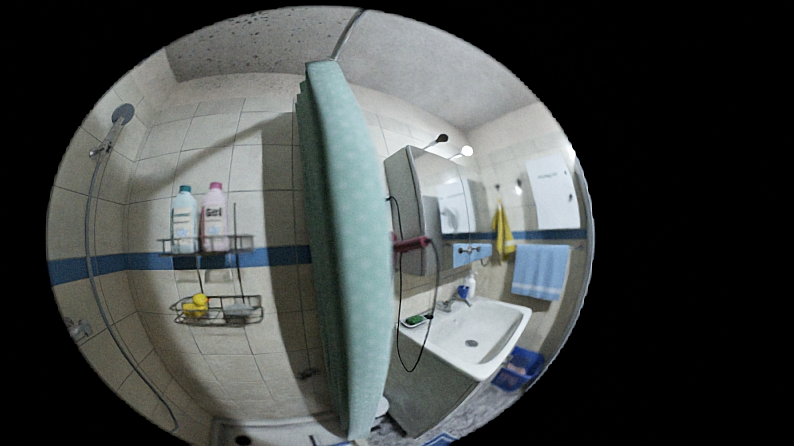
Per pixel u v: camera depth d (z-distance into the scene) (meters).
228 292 0.428
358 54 0.340
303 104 0.343
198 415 0.254
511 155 0.549
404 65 0.365
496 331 0.407
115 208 0.281
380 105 0.602
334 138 0.228
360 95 0.573
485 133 0.673
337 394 0.414
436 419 0.181
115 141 0.194
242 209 0.444
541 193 0.377
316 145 0.291
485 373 0.169
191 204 0.339
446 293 0.679
